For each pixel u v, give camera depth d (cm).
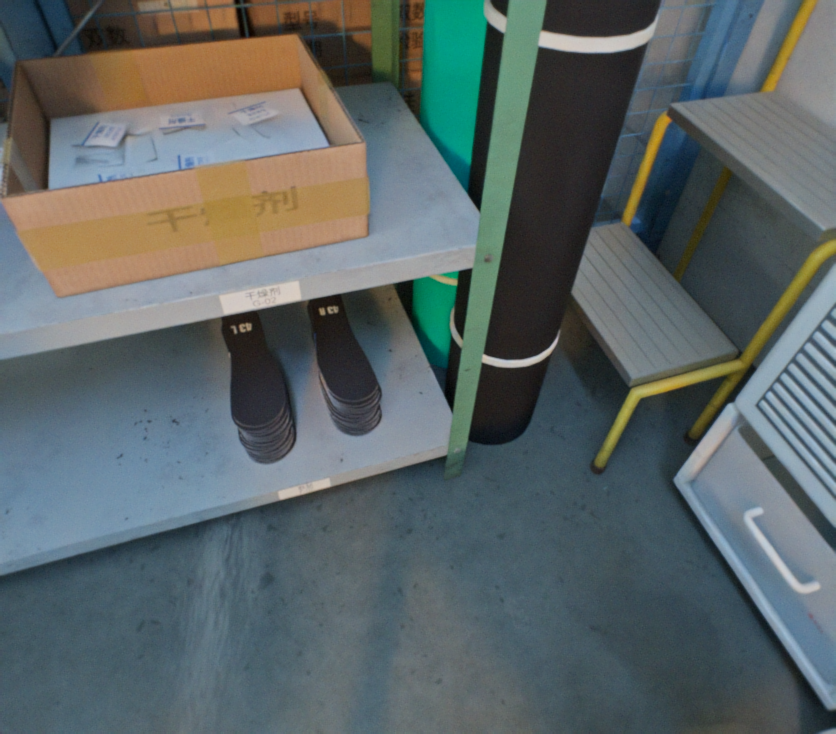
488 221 67.3
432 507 108.5
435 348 126.5
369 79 108.9
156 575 98.1
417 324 126.5
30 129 65.9
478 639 94.0
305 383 110.3
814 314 72.2
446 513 107.8
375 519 106.4
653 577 101.8
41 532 89.4
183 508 93.1
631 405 98.0
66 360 111.1
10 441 99.3
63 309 60.3
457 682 89.8
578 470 114.9
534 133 68.1
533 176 72.1
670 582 101.3
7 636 90.9
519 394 106.0
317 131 74.9
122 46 91.7
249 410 91.9
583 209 77.4
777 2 109.4
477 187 79.2
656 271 112.8
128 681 87.7
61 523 90.5
